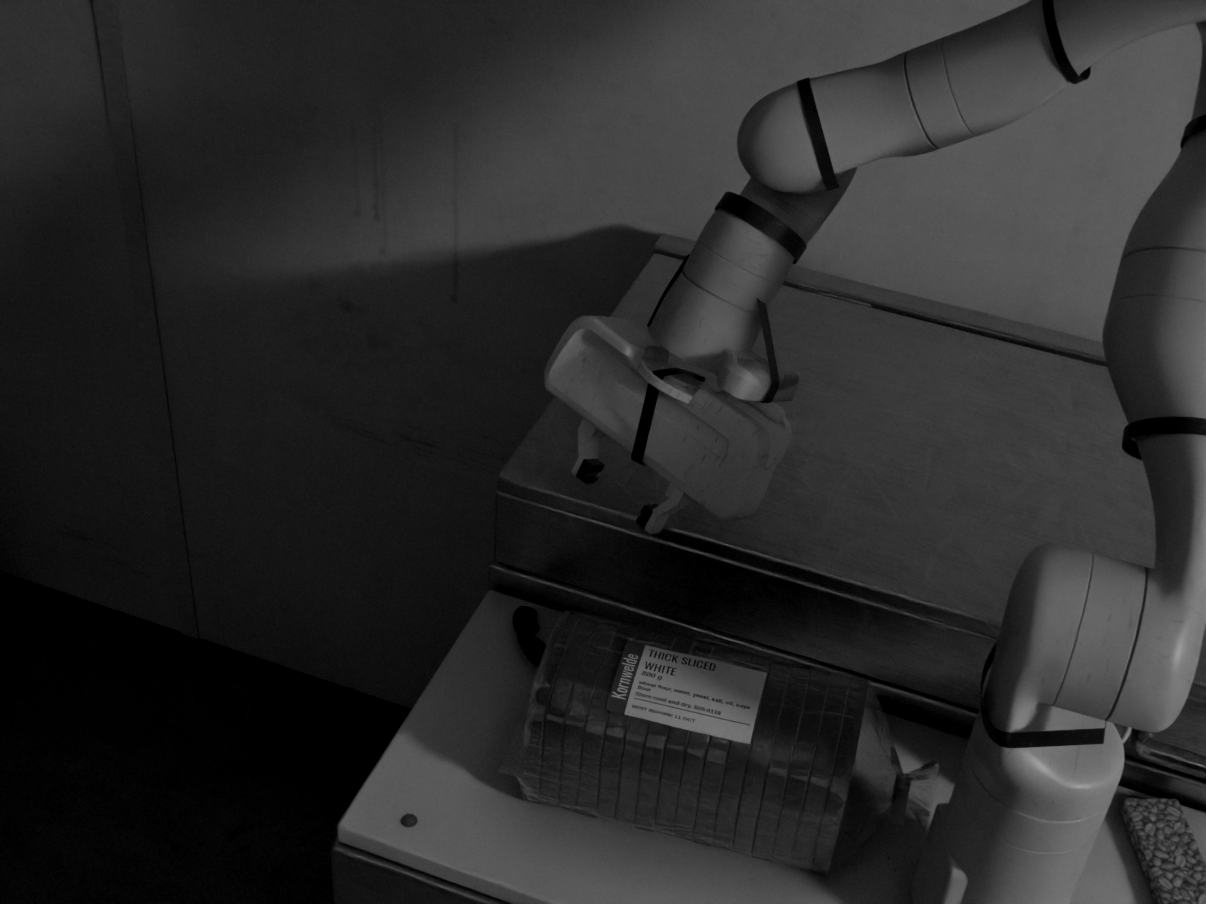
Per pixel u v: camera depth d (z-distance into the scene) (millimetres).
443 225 1705
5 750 2271
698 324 1135
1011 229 1477
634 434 1188
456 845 1118
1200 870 1128
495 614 1301
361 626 2138
